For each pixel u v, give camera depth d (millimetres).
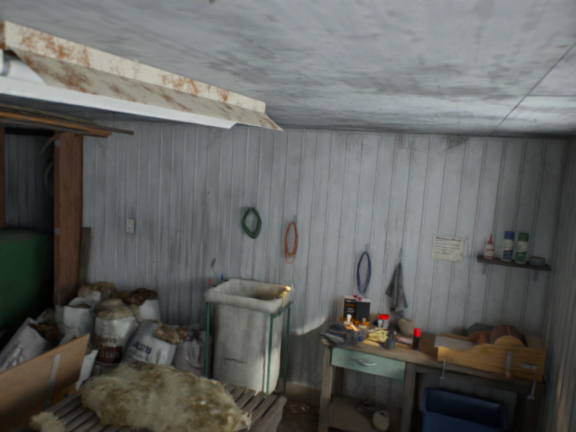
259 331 3384
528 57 881
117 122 4267
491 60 925
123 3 702
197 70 1269
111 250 4444
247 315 3396
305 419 3627
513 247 3201
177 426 1967
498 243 3233
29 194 5601
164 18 770
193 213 4077
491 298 3284
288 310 3667
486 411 3250
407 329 3336
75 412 2111
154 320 3694
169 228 4180
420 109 1864
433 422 3062
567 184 2914
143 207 4265
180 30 843
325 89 1479
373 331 3380
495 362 2826
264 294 3756
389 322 3558
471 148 3236
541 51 830
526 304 3207
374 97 1594
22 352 3503
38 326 3720
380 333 3289
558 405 2531
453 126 2609
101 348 3556
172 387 2176
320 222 3677
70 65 991
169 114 1599
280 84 1432
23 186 5513
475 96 1424
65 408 2138
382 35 789
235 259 3978
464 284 3339
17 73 910
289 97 1746
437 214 3358
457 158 3275
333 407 3492
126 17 779
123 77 1155
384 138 3440
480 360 2855
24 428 1974
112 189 4371
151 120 4007
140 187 4255
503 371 2814
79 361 2741
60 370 2609
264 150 3788
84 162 4452
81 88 935
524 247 3056
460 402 3308
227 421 2018
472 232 3286
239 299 3356
